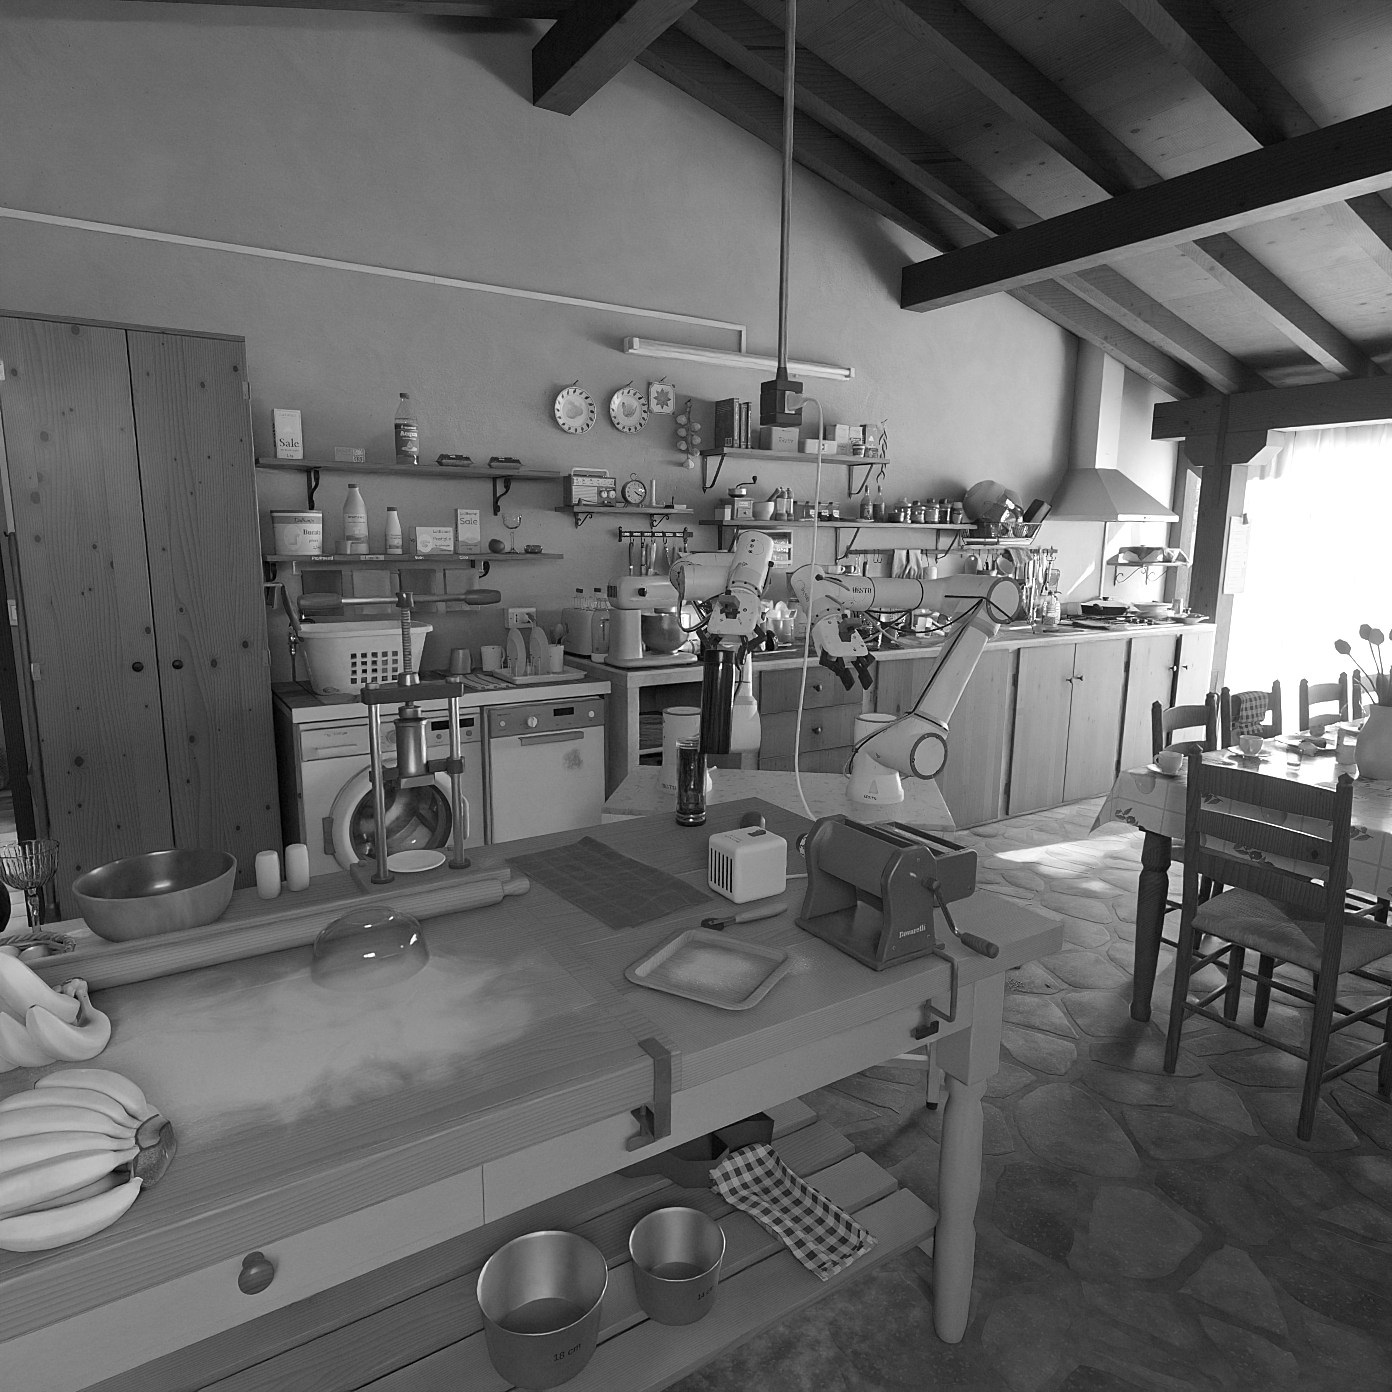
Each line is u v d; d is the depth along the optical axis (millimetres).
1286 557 5510
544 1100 972
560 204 3628
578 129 3621
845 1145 1846
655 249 3877
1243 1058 2515
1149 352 5308
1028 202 4121
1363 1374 1565
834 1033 1222
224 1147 888
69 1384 835
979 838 4337
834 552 4661
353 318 3285
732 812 2051
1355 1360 1591
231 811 2899
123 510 2624
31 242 2771
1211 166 3321
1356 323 4580
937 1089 2264
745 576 1908
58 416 2511
